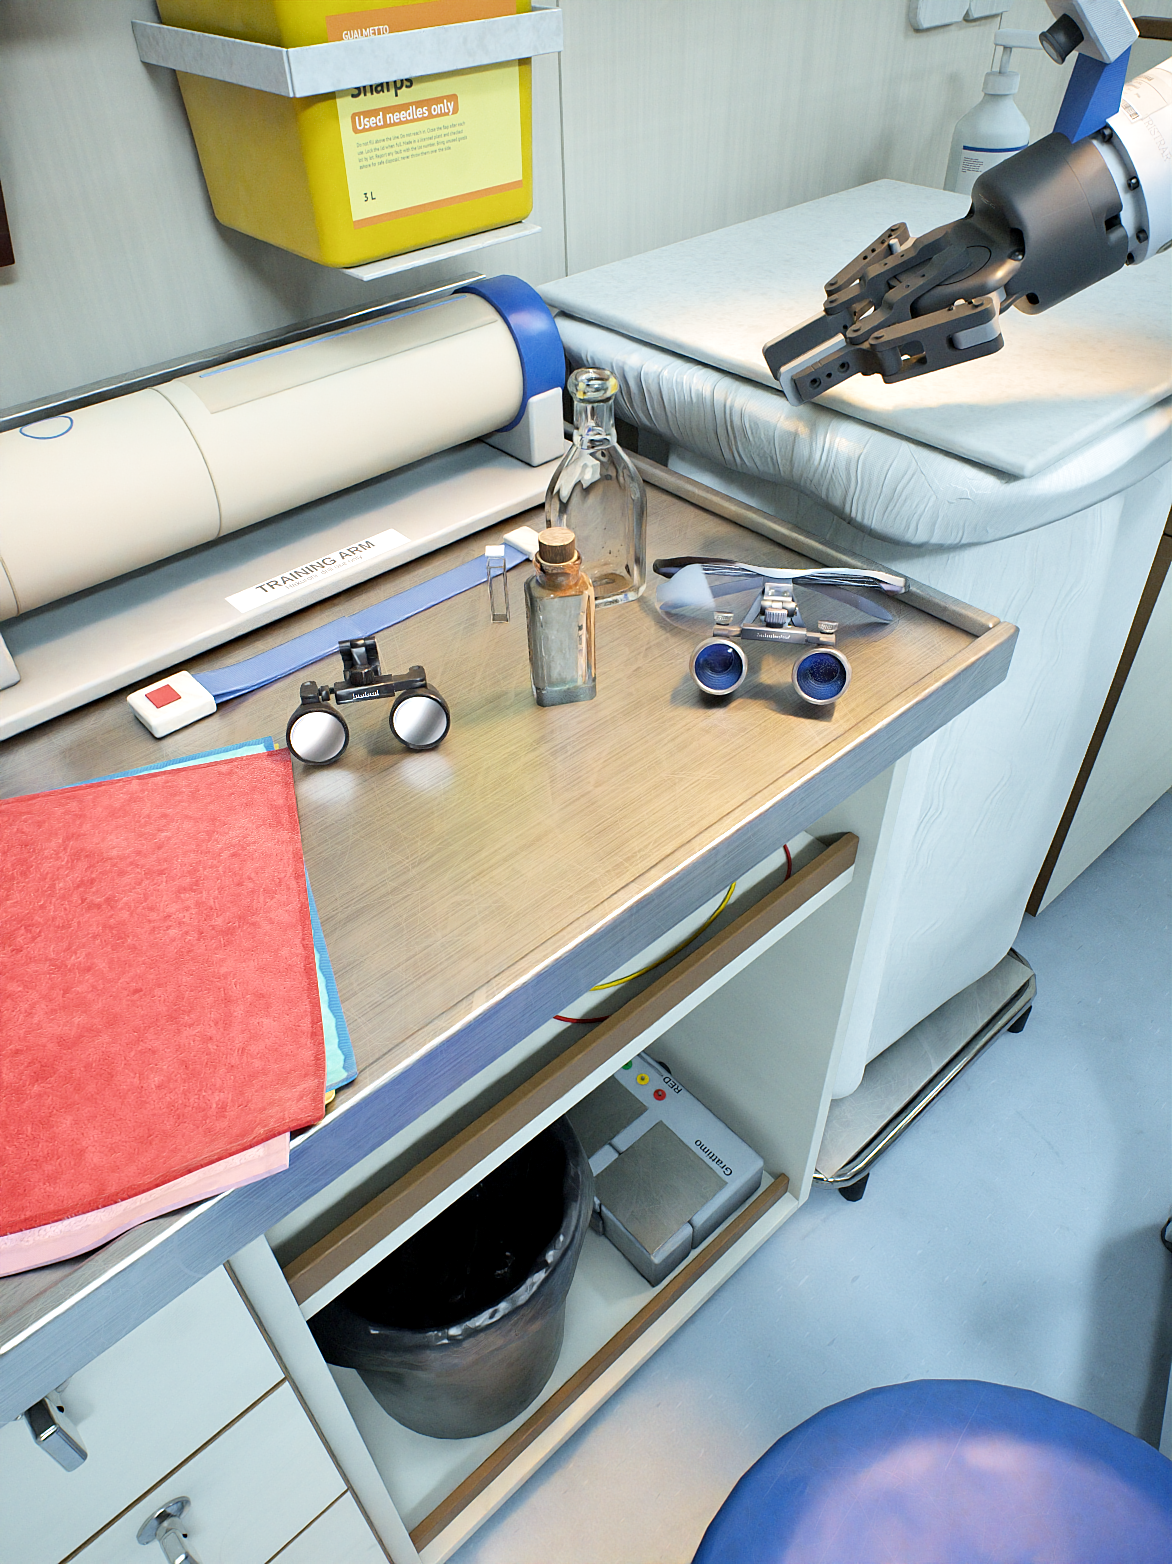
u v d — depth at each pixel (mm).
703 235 908
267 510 648
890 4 995
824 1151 1177
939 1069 1255
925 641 617
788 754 547
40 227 627
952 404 641
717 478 795
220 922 464
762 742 555
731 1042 1049
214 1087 404
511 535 705
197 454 598
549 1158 874
